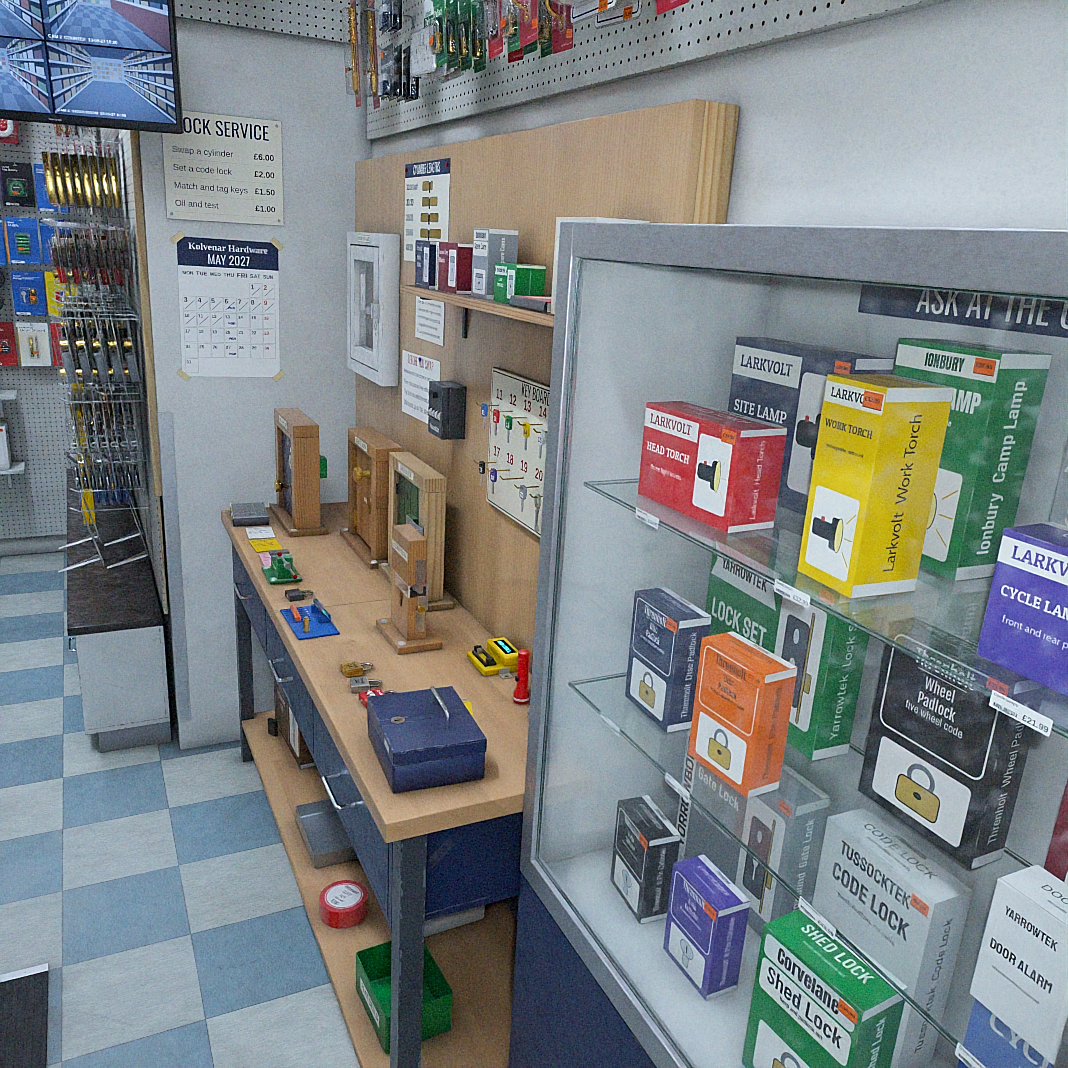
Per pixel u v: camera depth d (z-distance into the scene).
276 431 2.889
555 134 1.666
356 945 2.182
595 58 1.635
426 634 2.079
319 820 2.629
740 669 1.060
